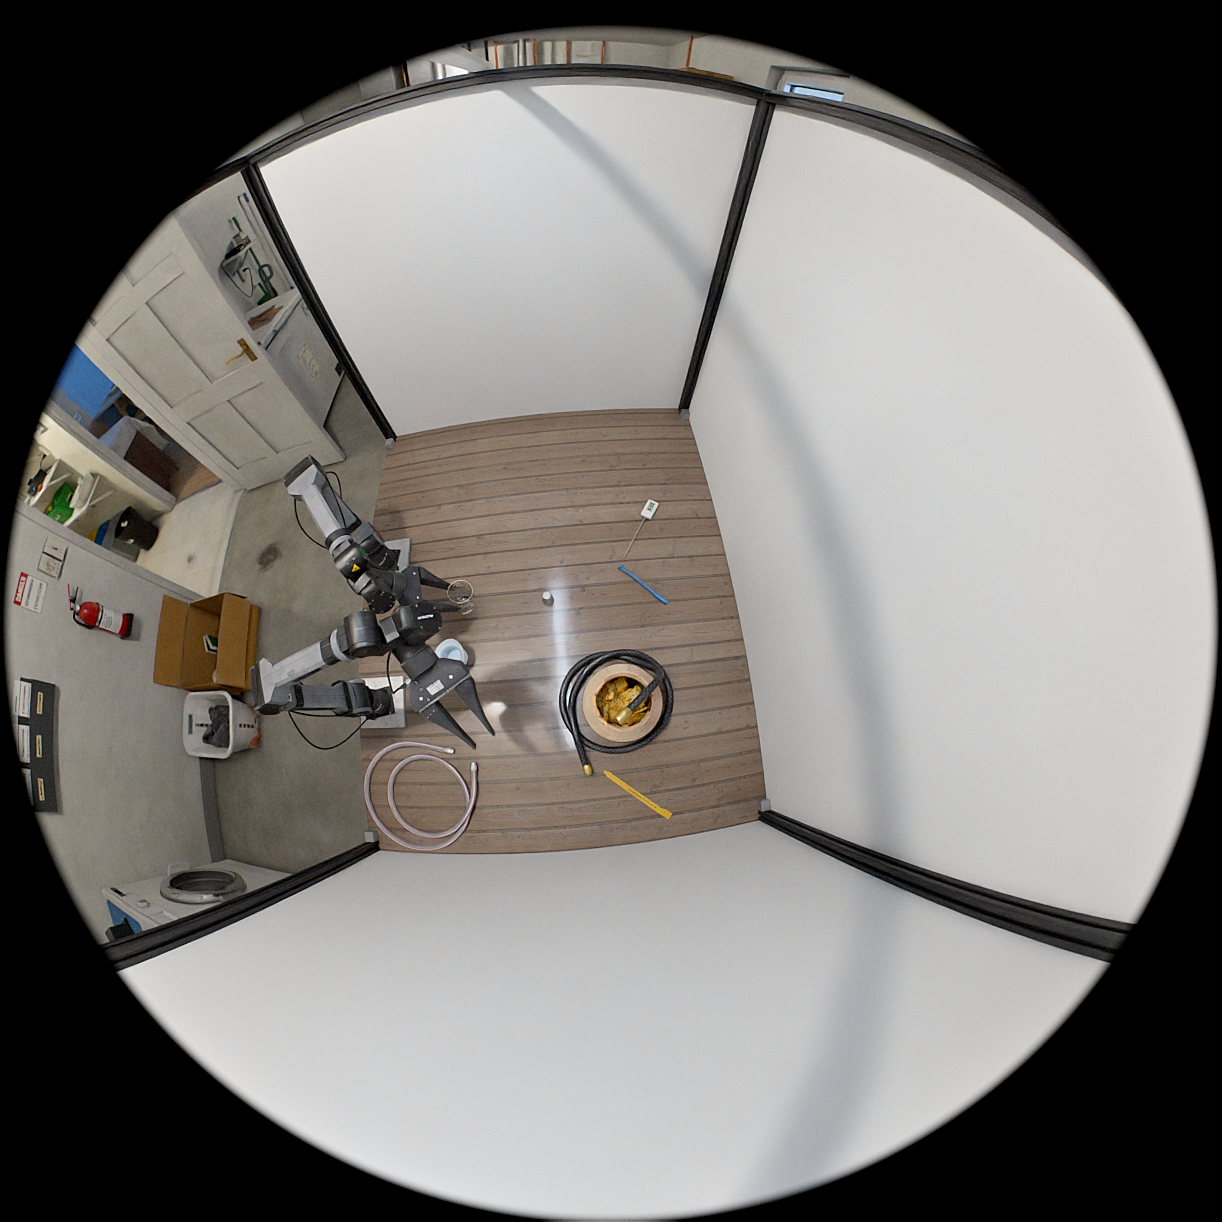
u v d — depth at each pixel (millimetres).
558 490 1130
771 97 213
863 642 537
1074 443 156
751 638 981
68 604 577
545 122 315
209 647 1447
